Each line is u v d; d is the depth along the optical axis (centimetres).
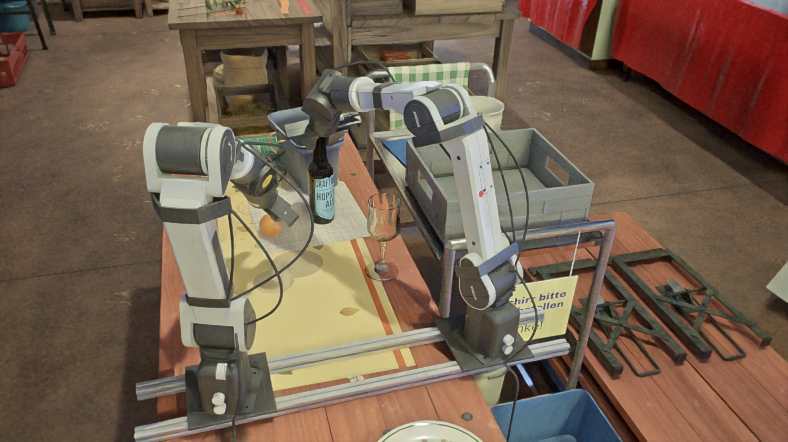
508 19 289.8
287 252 135.8
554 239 144.4
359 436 96.8
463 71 190.0
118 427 191.6
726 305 184.7
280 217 114.8
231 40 270.7
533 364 217.8
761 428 153.3
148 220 285.9
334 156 152.8
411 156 155.3
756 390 163.2
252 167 95.0
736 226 294.3
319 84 113.4
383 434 97.2
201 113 282.3
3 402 198.4
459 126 93.9
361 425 98.5
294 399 100.2
